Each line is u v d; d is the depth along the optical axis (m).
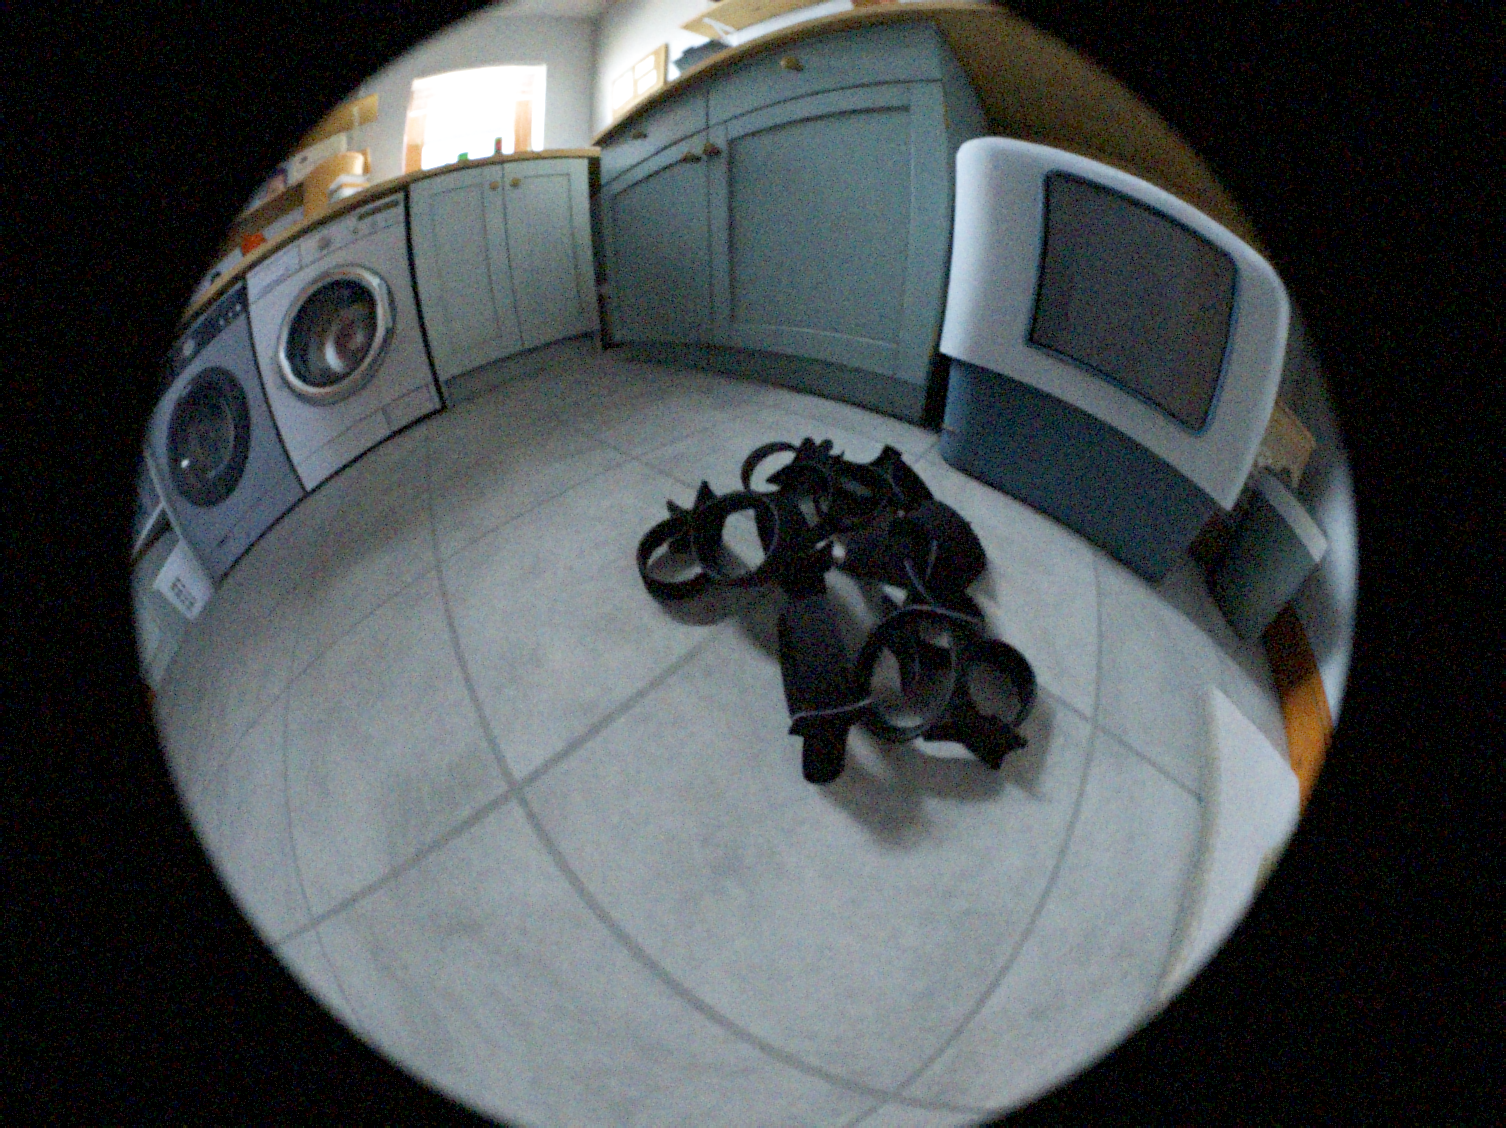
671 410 0.516
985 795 0.124
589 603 0.225
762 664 0.192
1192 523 0.151
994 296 0.213
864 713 0.125
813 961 0.076
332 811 0.074
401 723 0.140
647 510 0.306
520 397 0.727
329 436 0.510
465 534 0.289
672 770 0.147
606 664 0.190
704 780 0.144
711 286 0.558
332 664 0.157
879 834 0.120
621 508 0.309
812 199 0.335
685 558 0.258
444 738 0.141
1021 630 0.198
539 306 0.865
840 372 0.529
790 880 0.107
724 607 0.223
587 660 0.192
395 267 0.415
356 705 0.139
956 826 0.115
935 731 0.136
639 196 0.498
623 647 0.200
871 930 0.085
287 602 0.198
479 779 0.129
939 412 0.554
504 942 0.066
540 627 0.208
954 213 0.250
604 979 0.065
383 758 0.119
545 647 0.197
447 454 0.480
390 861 0.073
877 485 0.308
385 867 0.068
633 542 0.273
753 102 0.225
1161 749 0.100
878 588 0.233
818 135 0.243
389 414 0.670
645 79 0.384
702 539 0.224
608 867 0.108
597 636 0.205
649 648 0.200
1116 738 0.122
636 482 0.344
